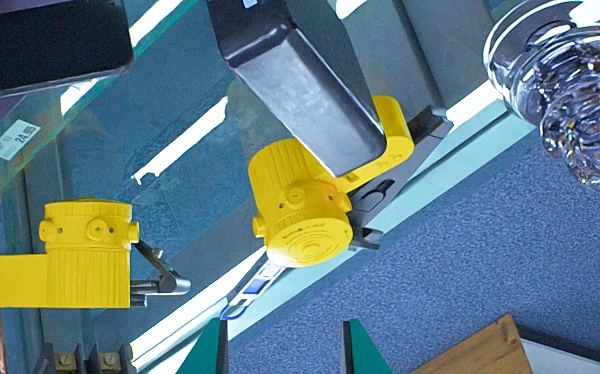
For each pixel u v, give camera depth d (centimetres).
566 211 287.1
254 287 76.0
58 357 77.7
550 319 346.2
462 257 294.2
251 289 76.1
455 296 313.6
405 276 295.2
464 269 300.5
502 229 286.5
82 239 59.3
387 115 61.3
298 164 62.5
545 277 318.3
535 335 348.4
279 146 63.3
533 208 281.1
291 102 45.6
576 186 277.0
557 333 357.9
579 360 354.9
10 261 62.5
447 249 288.2
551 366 352.5
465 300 317.6
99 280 59.4
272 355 316.9
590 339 370.8
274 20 42.1
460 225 279.0
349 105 47.2
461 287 309.6
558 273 318.4
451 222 276.5
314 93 45.5
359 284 292.6
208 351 26.9
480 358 335.0
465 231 282.3
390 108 61.7
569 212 288.0
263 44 42.3
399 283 297.9
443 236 281.7
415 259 288.5
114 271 60.0
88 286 59.1
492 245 292.7
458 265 297.6
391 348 333.4
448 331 333.3
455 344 343.3
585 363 359.0
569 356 349.9
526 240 295.3
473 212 275.0
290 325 303.3
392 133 60.5
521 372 323.0
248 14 42.7
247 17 42.6
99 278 59.4
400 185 67.5
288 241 61.0
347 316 307.1
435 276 299.7
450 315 323.8
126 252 61.2
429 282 301.9
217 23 43.2
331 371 337.1
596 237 304.8
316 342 316.6
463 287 309.9
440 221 274.7
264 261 73.3
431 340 335.9
